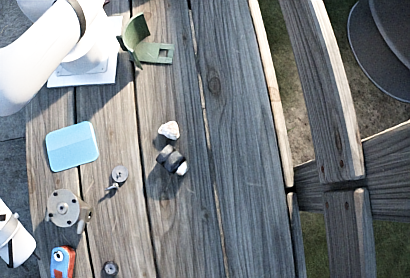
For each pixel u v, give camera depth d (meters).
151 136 0.646
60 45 0.353
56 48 0.347
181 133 0.647
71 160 0.633
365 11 1.157
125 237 0.610
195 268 0.600
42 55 0.325
